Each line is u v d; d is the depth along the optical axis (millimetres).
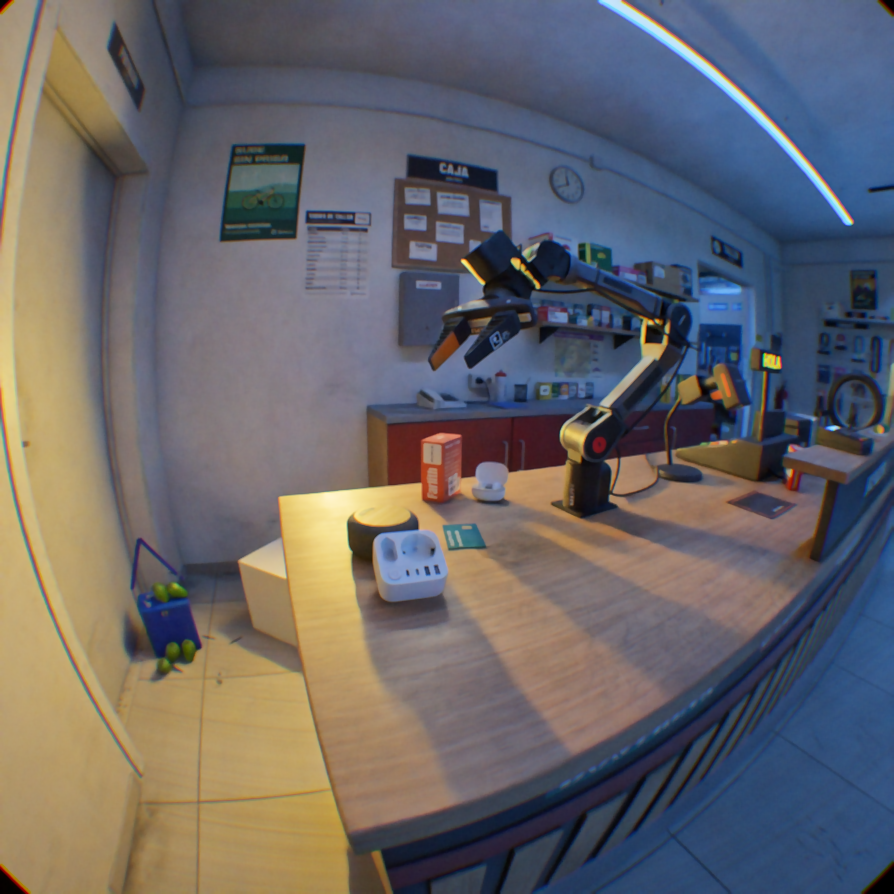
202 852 581
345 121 1875
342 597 447
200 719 1059
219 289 1848
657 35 1053
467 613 425
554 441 2292
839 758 683
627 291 646
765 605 369
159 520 1695
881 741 666
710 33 1112
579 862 398
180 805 700
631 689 289
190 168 1613
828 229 2924
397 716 276
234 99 1589
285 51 1496
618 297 654
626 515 687
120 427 1442
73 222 921
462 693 304
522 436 2202
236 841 643
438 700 296
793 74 1158
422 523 668
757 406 3989
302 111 1765
